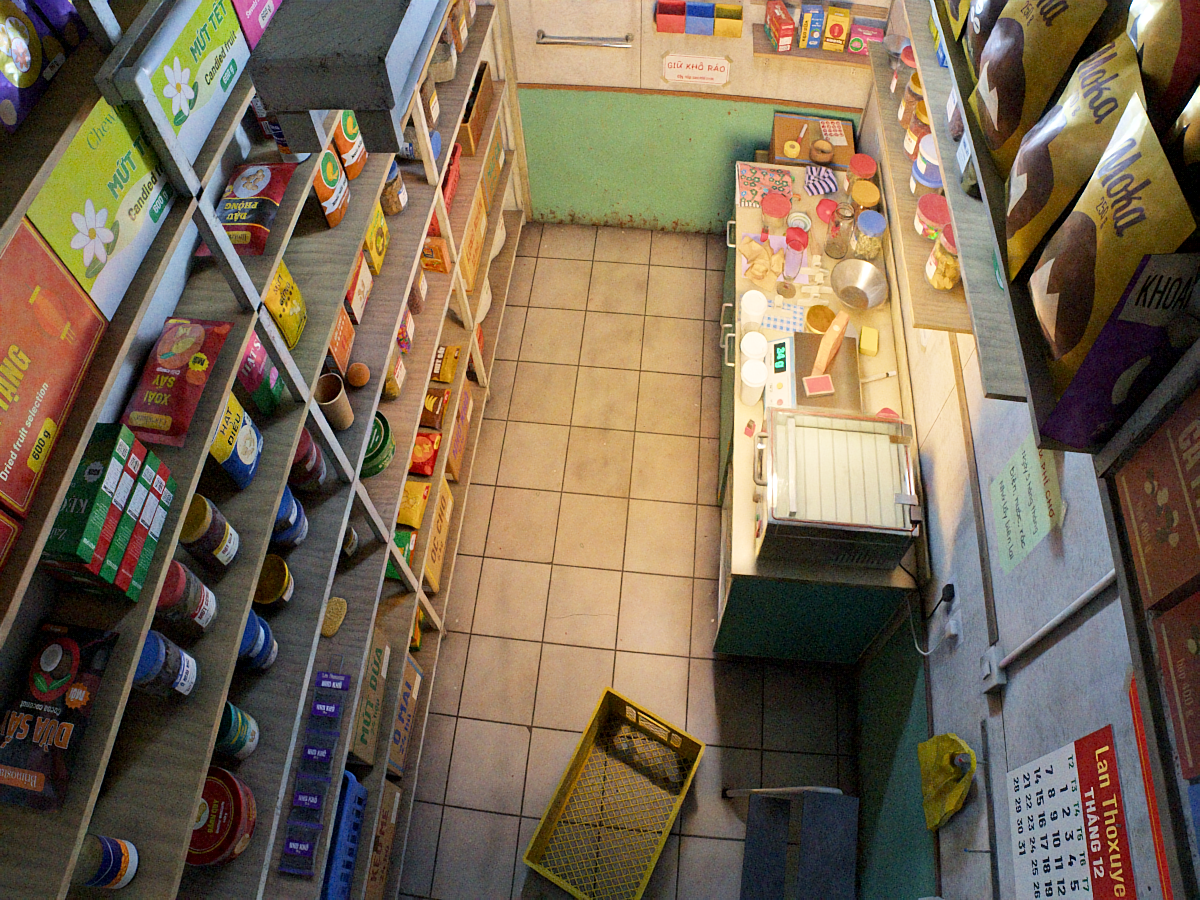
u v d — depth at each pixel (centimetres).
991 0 104.0
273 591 173.0
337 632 211.4
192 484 123.1
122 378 127.0
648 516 318.5
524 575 307.1
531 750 275.5
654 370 352.1
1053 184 85.3
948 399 208.5
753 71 312.2
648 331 362.5
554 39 309.6
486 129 309.1
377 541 224.3
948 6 123.6
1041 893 132.1
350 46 52.5
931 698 203.5
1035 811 138.5
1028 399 88.5
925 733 204.6
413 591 254.7
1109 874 111.8
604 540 313.8
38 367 90.6
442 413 284.9
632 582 305.3
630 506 320.7
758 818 240.6
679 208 379.2
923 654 207.8
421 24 58.7
